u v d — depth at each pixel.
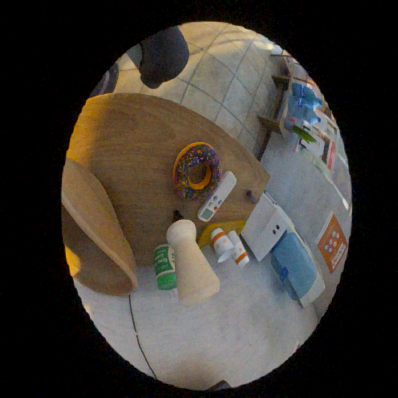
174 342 0.148
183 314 0.243
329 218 0.379
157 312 0.206
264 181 0.355
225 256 0.345
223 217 0.343
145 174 0.149
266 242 0.516
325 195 0.447
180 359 0.102
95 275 0.081
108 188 0.114
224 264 0.494
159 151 0.142
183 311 0.251
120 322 0.094
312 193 0.636
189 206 0.243
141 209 0.180
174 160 0.165
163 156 0.150
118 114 0.067
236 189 0.293
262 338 0.190
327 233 0.387
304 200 0.747
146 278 0.273
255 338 0.197
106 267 0.116
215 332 0.219
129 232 0.190
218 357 0.132
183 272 0.121
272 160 1.158
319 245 0.482
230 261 0.526
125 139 0.097
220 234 0.333
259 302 0.362
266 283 0.479
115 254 0.057
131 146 0.110
